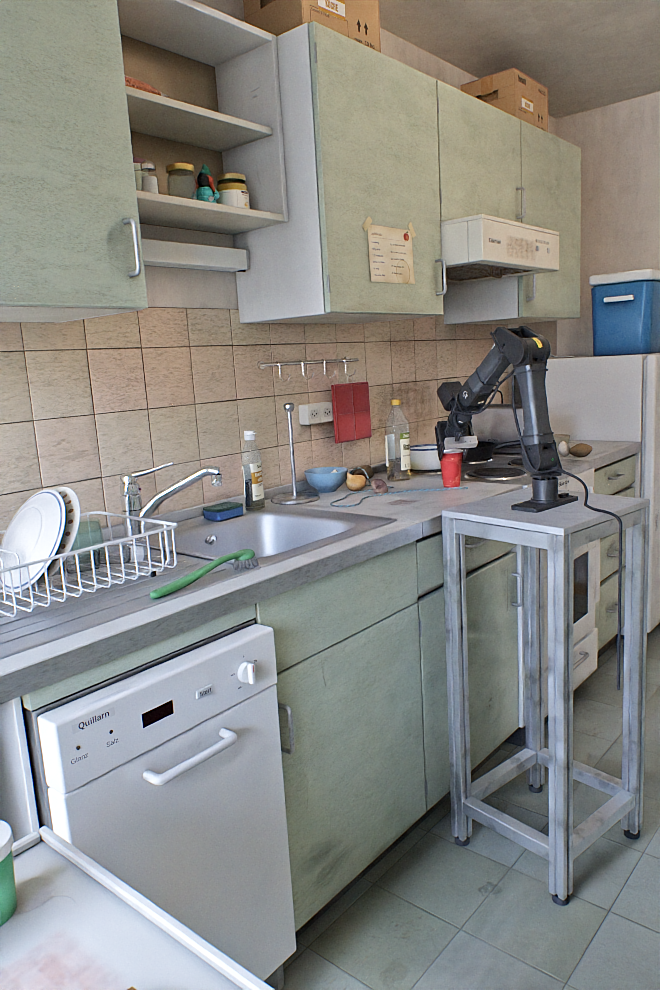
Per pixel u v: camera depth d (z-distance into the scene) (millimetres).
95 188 1325
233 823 1316
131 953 691
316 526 1897
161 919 717
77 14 1274
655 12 2457
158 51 1789
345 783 1646
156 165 1809
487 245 2154
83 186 1307
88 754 1070
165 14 1625
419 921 1693
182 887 1234
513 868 1849
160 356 1863
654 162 3289
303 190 1831
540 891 1765
